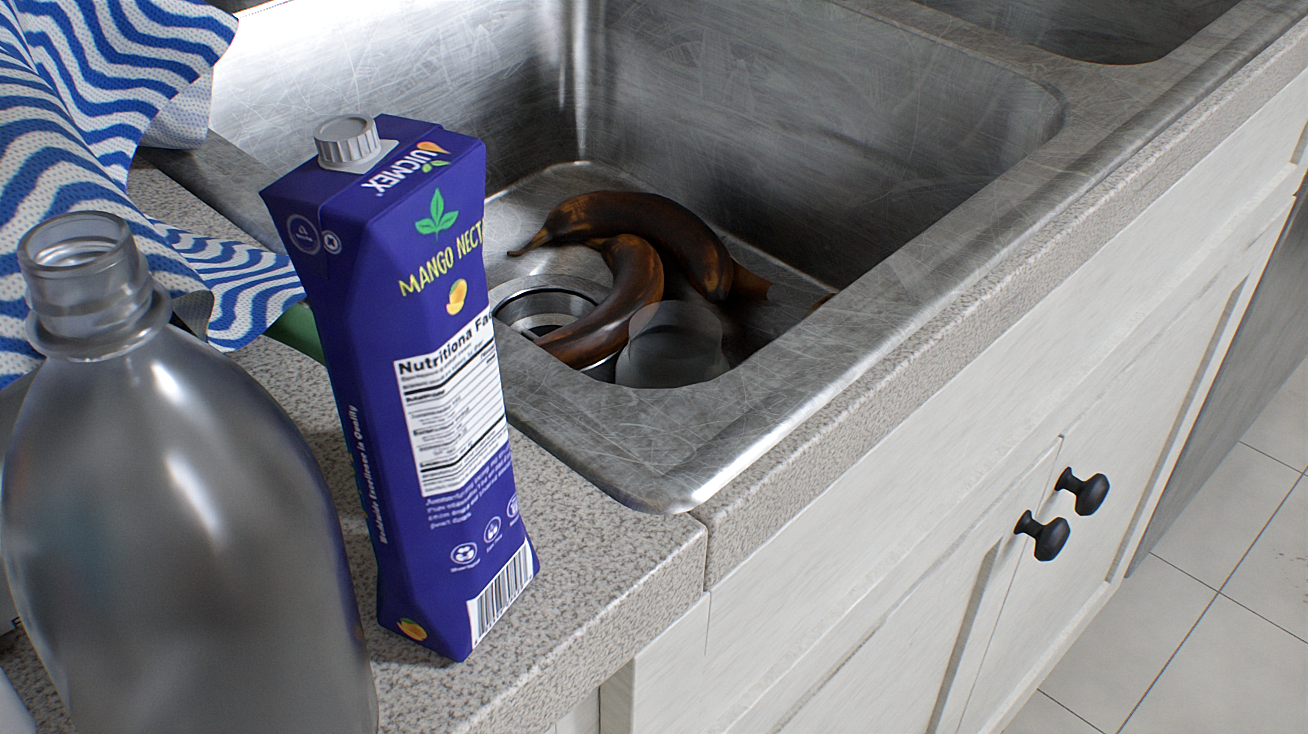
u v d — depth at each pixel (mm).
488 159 912
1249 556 1618
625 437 446
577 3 890
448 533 339
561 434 444
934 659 876
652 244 860
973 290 526
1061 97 662
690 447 443
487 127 897
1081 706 1431
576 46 910
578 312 853
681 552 409
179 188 568
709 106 860
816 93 789
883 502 612
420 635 367
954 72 711
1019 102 690
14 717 333
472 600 357
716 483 429
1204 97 669
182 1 506
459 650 364
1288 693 1453
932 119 736
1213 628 1524
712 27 826
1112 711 1427
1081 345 764
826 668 651
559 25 898
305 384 466
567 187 947
